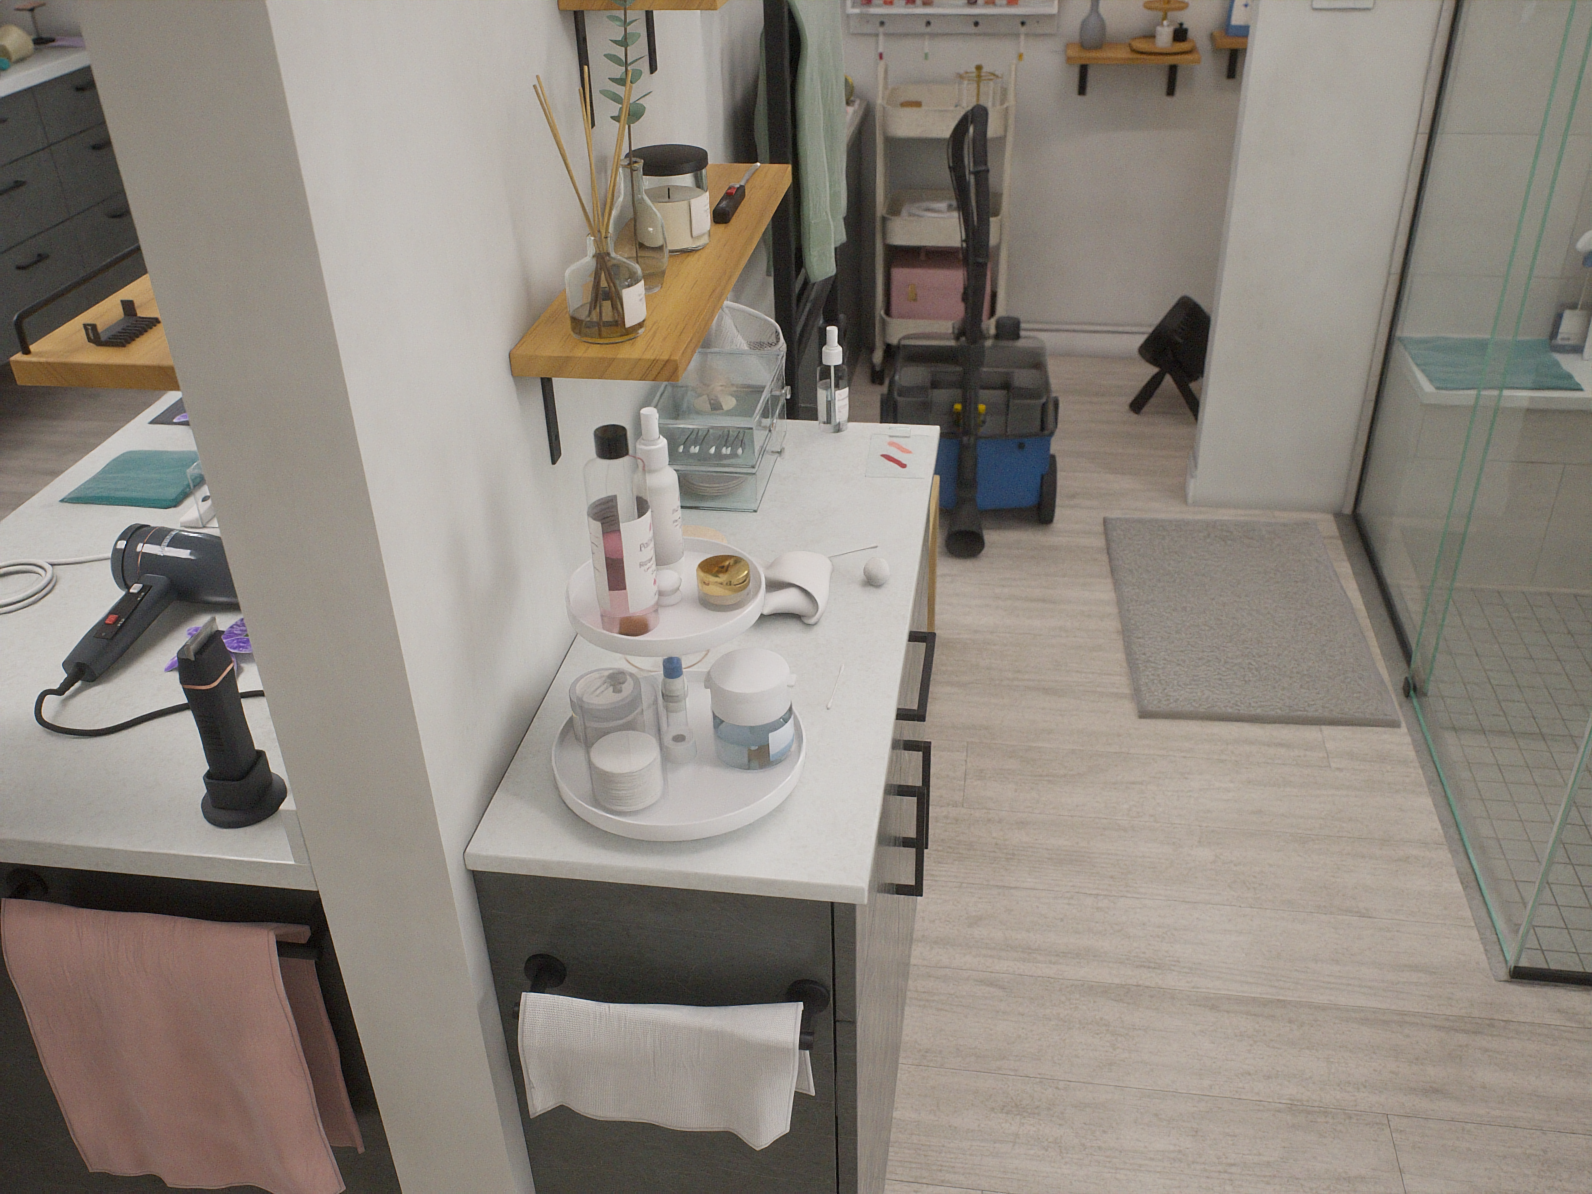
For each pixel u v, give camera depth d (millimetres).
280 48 825
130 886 1322
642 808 1192
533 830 1206
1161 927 2267
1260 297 3167
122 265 4257
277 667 1068
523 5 1212
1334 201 3035
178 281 909
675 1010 1194
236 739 1197
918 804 1591
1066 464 3673
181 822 1227
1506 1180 1863
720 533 1628
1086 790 2559
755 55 2235
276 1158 1358
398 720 1078
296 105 847
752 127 2244
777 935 1193
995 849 2432
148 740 1328
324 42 876
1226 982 2165
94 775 1285
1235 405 3307
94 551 1642
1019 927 2274
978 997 2152
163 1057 1333
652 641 1094
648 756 1173
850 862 1162
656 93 1658
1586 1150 1899
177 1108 1369
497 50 1159
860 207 4127
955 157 3376
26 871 1329
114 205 4204
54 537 1673
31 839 1213
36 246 3881
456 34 1075
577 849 1184
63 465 3820
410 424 1033
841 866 1158
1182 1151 1913
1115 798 2539
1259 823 2472
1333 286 3130
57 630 1497
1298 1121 1949
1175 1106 1975
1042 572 3214
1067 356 4290
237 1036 1291
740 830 1199
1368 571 3169
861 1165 1383
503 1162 1351
